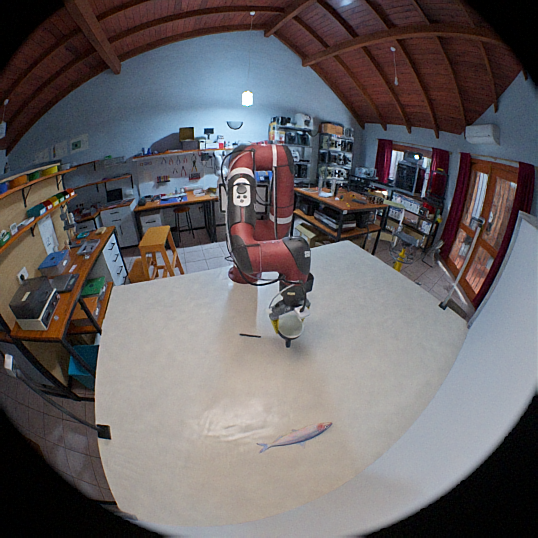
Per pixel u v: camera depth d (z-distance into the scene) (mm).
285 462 301
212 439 366
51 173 834
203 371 606
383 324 808
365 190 4241
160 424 373
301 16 1760
